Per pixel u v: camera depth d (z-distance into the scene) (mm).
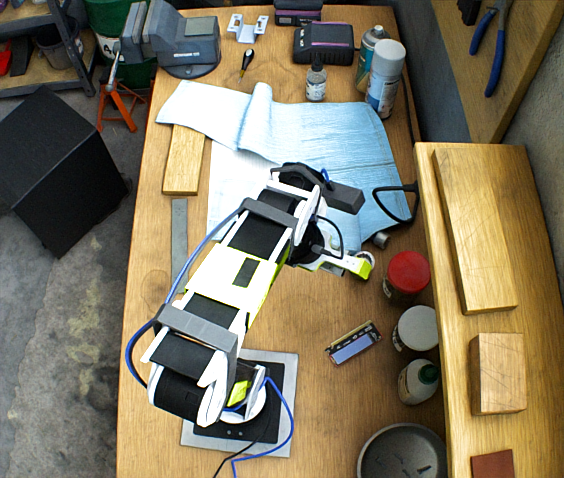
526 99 605
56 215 1780
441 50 961
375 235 976
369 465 809
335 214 996
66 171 1686
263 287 518
